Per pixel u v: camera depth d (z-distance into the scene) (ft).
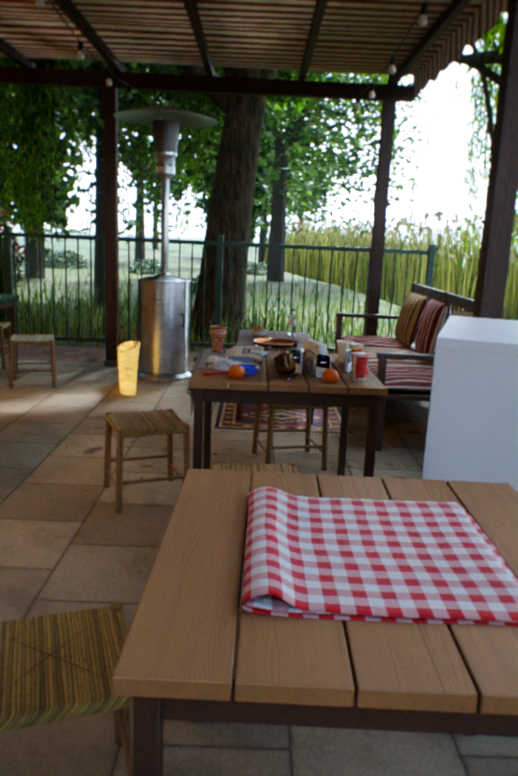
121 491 9.162
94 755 4.930
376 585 3.374
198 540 3.832
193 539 3.842
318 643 2.900
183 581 3.370
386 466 11.640
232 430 13.406
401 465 11.728
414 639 2.960
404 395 12.213
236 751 5.029
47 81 17.688
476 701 2.622
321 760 4.978
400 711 2.755
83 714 3.789
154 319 17.348
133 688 2.632
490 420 5.762
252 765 4.902
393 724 2.769
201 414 8.189
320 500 4.463
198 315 25.011
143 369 17.804
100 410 14.472
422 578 3.469
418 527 4.096
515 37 8.612
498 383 5.680
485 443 5.815
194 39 15.468
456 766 4.977
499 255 9.233
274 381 8.220
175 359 17.698
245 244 20.304
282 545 3.679
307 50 14.898
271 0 12.662
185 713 2.775
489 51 22.889
